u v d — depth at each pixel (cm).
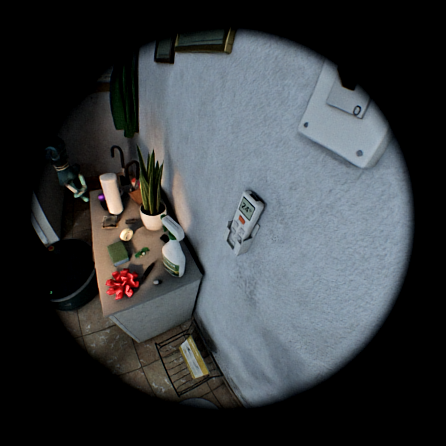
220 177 44.9
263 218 34.8
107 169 211.3
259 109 28.7
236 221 38.9
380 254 18.3
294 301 32.6
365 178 18.1
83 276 103.1
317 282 27.2
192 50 38.1
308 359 32.1
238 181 38.8
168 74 58.0
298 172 25.7
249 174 35.2
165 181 93.6
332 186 21.8
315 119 16.9
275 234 33.0
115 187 72.9
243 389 72.4
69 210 167.9
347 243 21.7
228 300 59.7
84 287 99.3
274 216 32.1
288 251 31.2
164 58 54.0
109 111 168.4
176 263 59.6
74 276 101.1
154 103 80.2
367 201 18.5
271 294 38.3
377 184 17.1
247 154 34.2
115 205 78.1
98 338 98.0
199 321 107.8
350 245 21.4
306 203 25.8
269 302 39.7
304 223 27.0
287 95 23.5
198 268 71.8
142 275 63.2
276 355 42.0
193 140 53.0
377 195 17.4
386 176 16.1
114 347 97.3
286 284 33.5
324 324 27.4
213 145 44.0
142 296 58.7
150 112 90.0
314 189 24.2
